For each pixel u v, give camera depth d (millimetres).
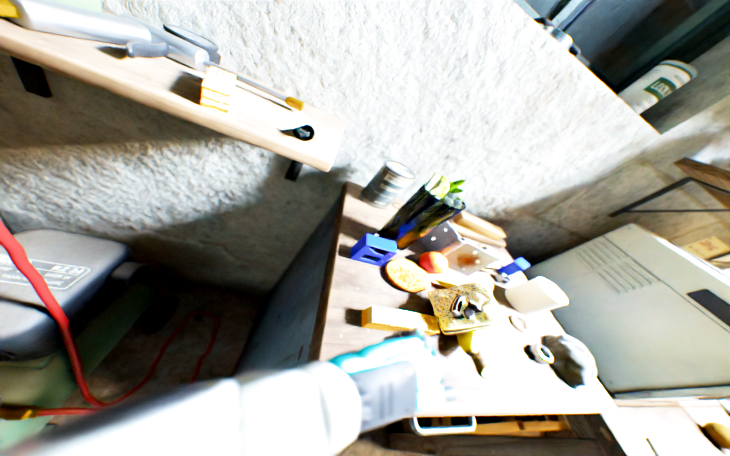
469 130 467
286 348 367
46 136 462
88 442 56
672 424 520
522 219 682
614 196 616
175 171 532
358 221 439
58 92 401
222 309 963
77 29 217
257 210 635
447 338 319
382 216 494
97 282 464
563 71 389
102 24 229
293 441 84
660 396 431
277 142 255
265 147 260
